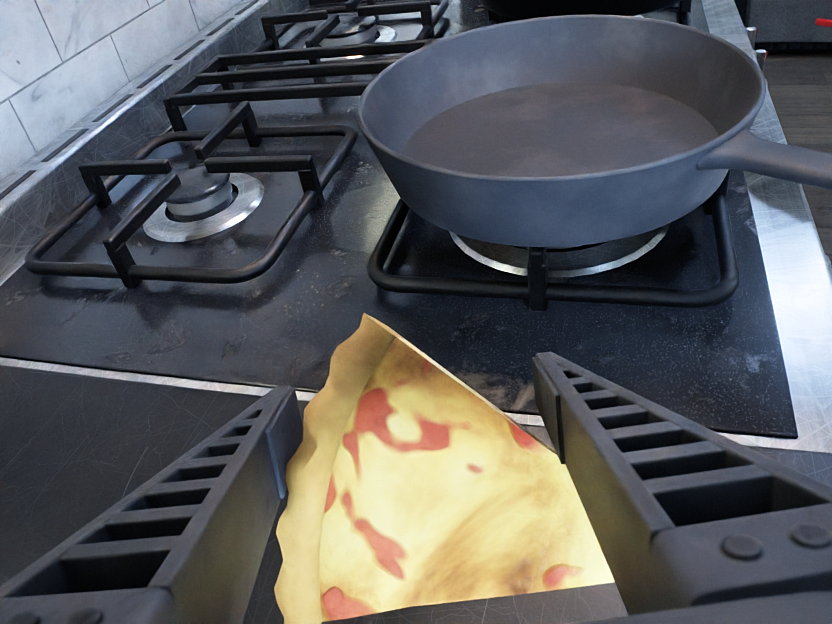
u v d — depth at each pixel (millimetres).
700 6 719
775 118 507
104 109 629
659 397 316
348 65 614
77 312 448
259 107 679
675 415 111
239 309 421
